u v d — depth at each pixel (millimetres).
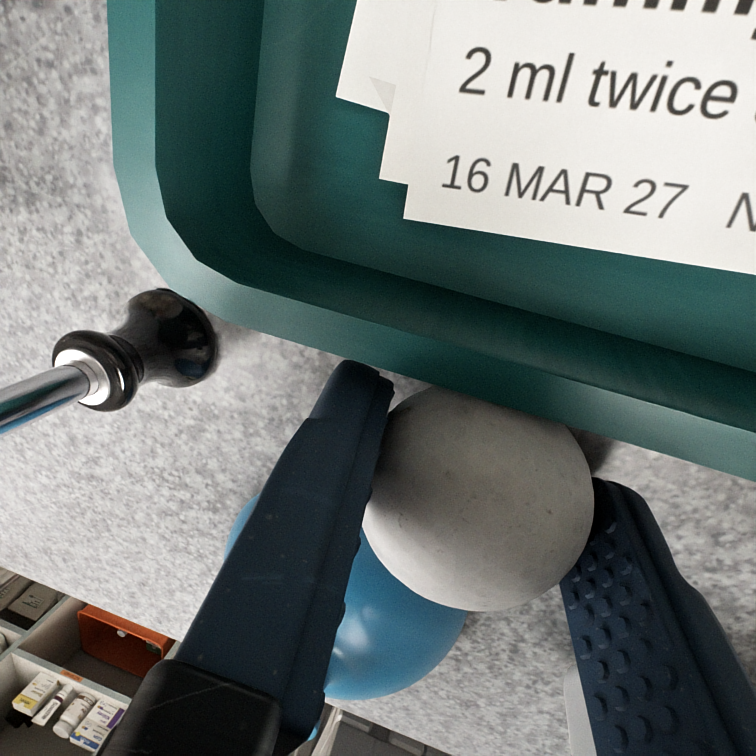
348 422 64
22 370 133
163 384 114
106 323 117
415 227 86
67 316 120
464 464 65
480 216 76
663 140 65
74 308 118
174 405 123
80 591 174
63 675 1294
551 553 65
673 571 70
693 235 69
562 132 68
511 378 67
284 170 87
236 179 82
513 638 126
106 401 92
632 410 64
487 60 67
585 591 75
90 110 95
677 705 54
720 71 61
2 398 73
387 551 72
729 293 77
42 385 79
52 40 91
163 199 69
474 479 64
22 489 157
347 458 58
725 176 65
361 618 101
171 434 128
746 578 101
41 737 1395
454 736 151
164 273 74
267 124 83
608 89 64
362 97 77
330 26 76
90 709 1277
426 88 71
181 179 72
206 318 109
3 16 92
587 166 69
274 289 71
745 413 64
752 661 109
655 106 64
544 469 66
